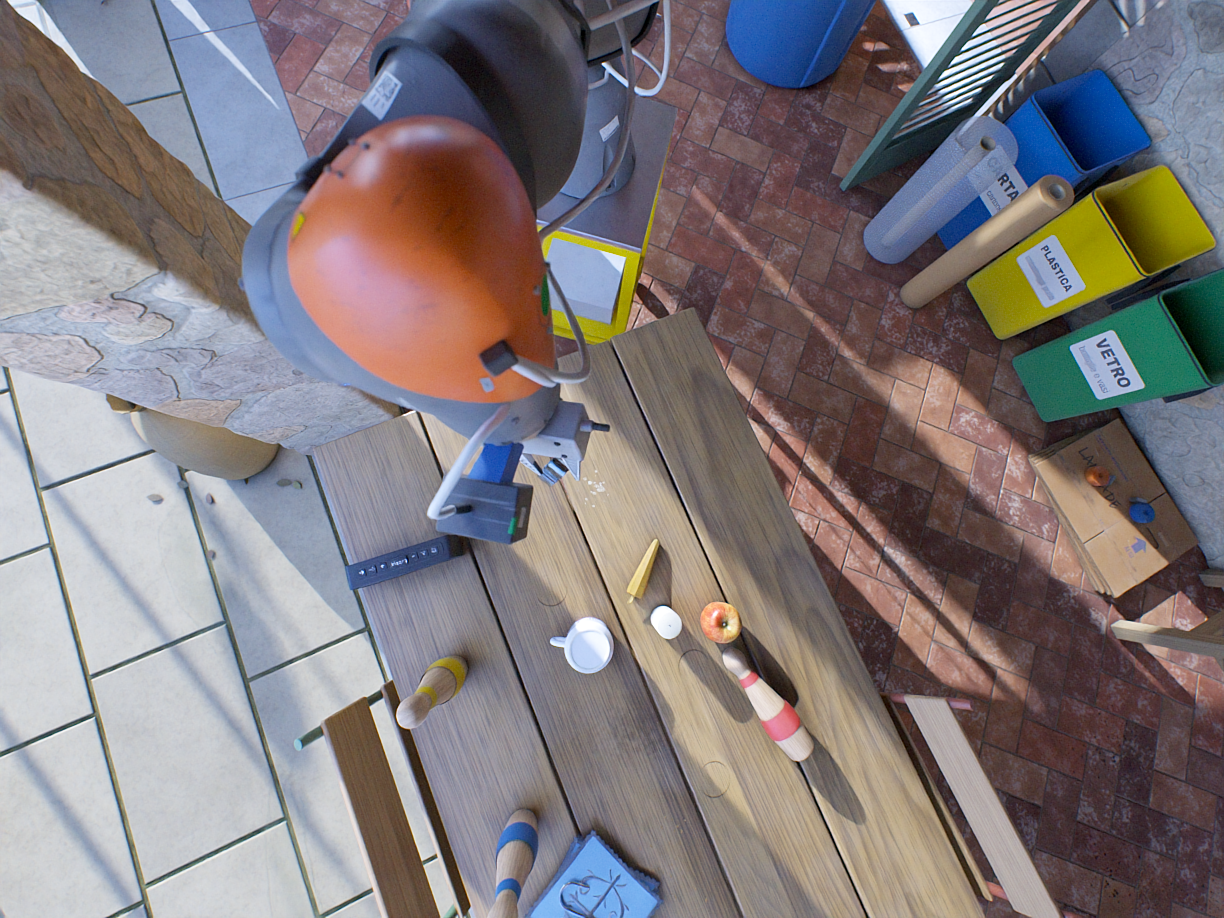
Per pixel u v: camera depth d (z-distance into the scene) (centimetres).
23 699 138.0
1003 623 172.3
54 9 177.9
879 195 200.6
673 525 90.1
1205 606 181.9
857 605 168.0
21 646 140.3
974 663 168.6
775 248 190.8
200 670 143.9
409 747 81.6
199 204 86.5
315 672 146.9
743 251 189.3
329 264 18.6
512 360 22.5
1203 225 148.4
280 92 181.1
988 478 182.1
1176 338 141.1
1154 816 165.3
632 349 95.7
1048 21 157.0
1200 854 164.6
